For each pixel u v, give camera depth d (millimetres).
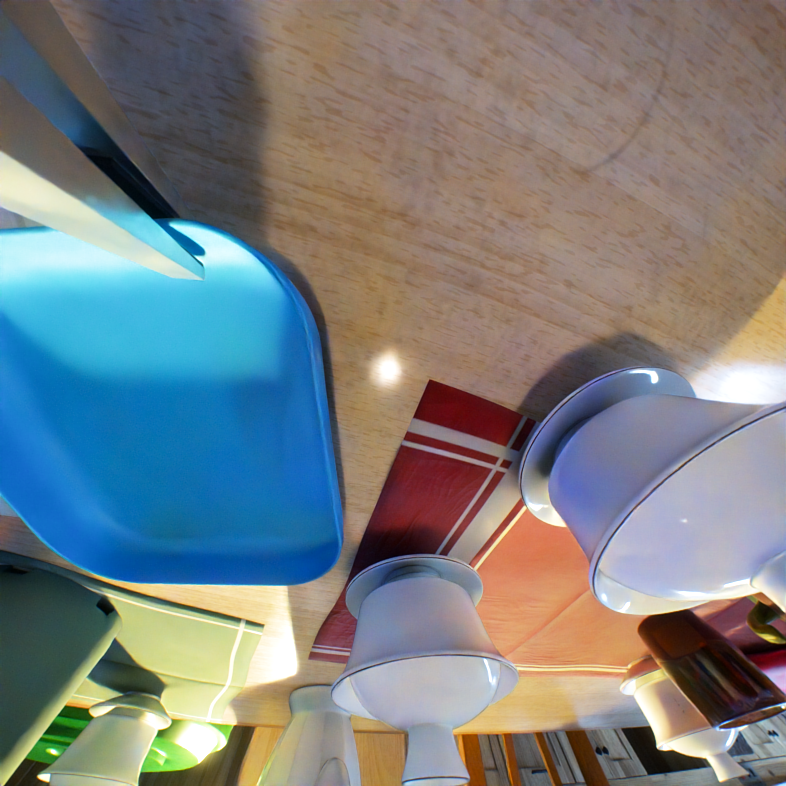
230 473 115
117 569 115
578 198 77
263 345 91
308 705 222
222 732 425
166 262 61
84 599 151
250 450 110
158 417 101
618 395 94
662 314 94
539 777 1081
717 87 65
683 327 96
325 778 168
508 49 62
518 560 154
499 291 89
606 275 87
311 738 196
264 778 178
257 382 97
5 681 109
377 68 62
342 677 87
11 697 109
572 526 82
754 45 61
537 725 346
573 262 85
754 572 51
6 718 105
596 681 272
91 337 86
